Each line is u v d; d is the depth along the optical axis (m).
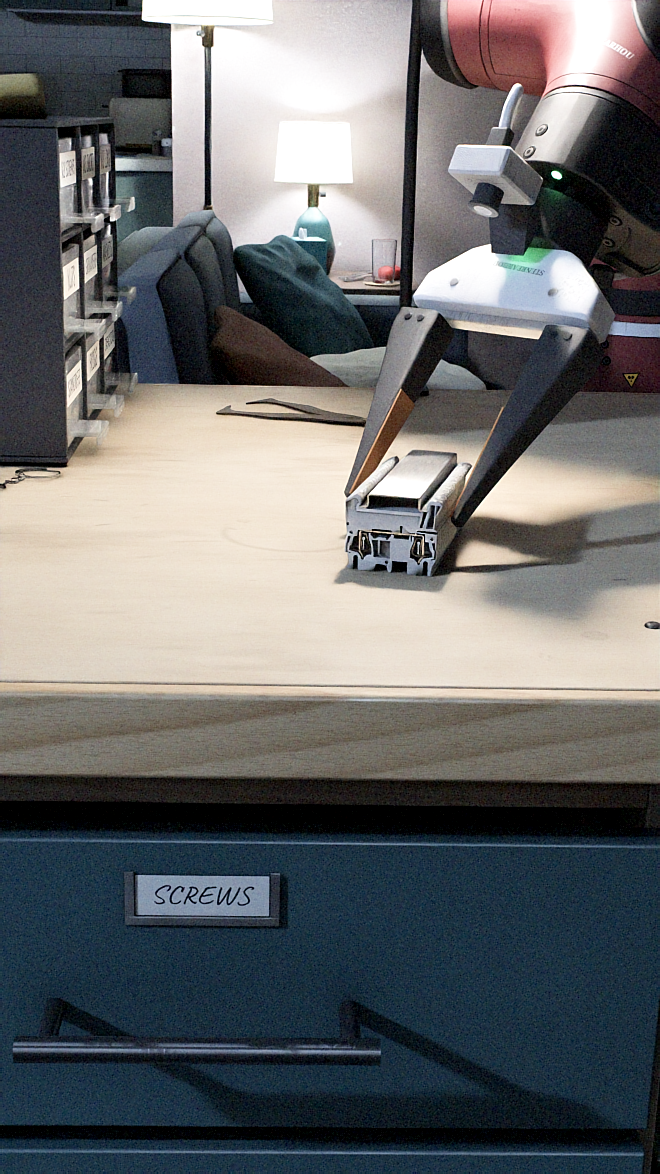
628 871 0.646
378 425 0.829
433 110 4.591
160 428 1.086
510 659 0.644
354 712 0.603
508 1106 0.681
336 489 0.925
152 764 0.608
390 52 4.538
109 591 0.722
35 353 0.940
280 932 0.652
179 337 2.405
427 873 0.644
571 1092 0.679
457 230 4.701
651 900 0.651
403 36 4.525
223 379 2.998
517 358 4.826
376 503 0.764
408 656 0.645
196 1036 0.667
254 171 4.635
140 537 0.813
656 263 0.855
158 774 0.610
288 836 0.642
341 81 4.560
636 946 0.657
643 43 0.825
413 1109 0.680
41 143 0.902
